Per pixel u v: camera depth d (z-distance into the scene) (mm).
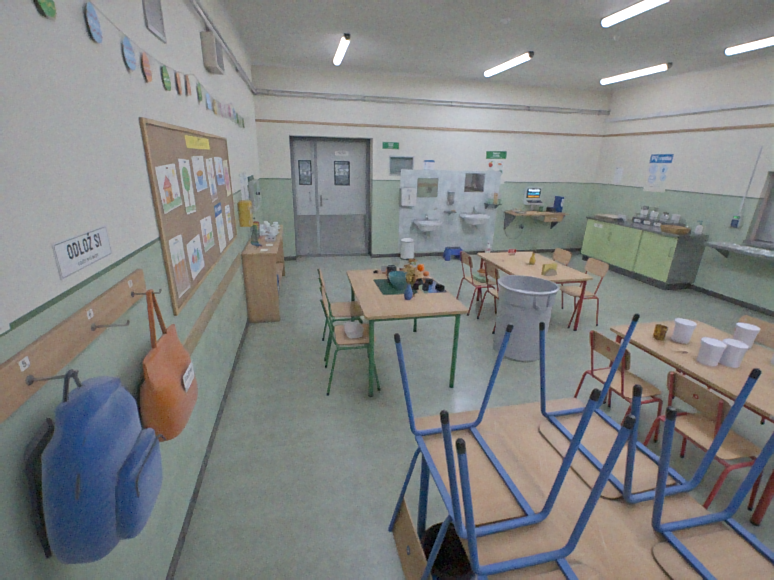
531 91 6786
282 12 3732
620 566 1023
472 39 4409
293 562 1761
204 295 2465
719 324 4549
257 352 3621
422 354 3666
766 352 2494
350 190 7012
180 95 2171
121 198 1393
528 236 7745
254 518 1969
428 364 3491
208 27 2827
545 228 7770
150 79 1693
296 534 1892
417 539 1309
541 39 4342
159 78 1848
